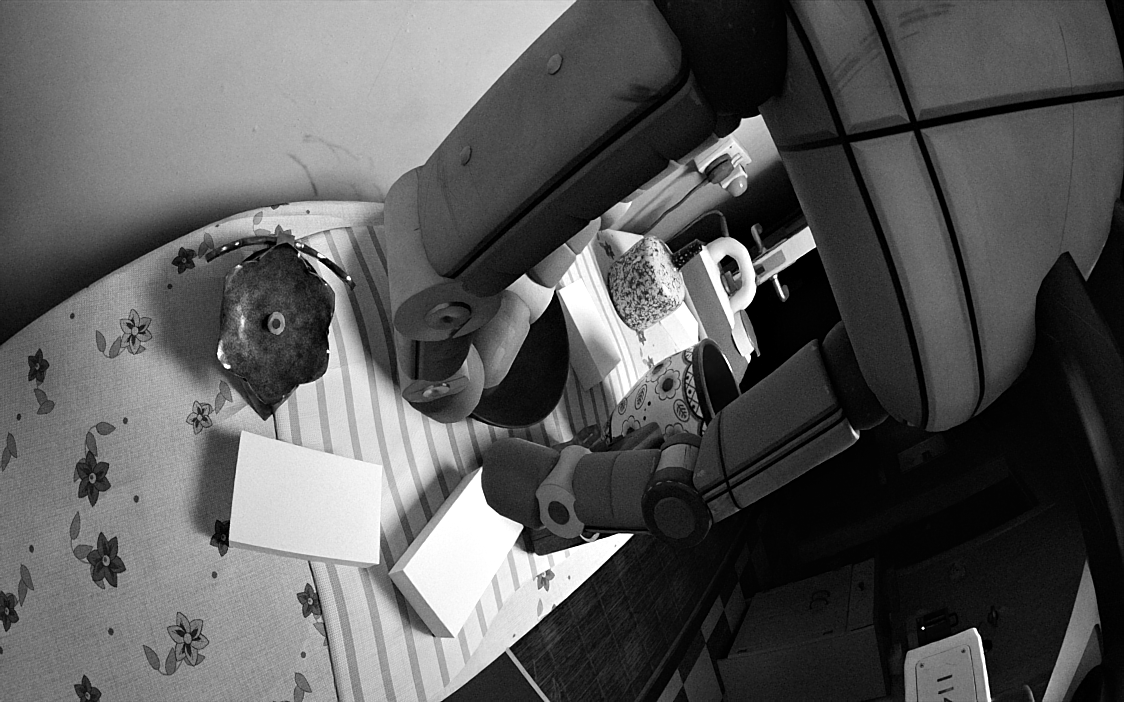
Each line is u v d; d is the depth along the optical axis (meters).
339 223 0.329
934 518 3.694
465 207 0.051
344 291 0.315
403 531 0.292
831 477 3.676
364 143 0.402
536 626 1.366
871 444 3.679
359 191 0.461
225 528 0.203
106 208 0.238
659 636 1.793
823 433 0.075
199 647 0.168
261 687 0.187
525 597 0.350
